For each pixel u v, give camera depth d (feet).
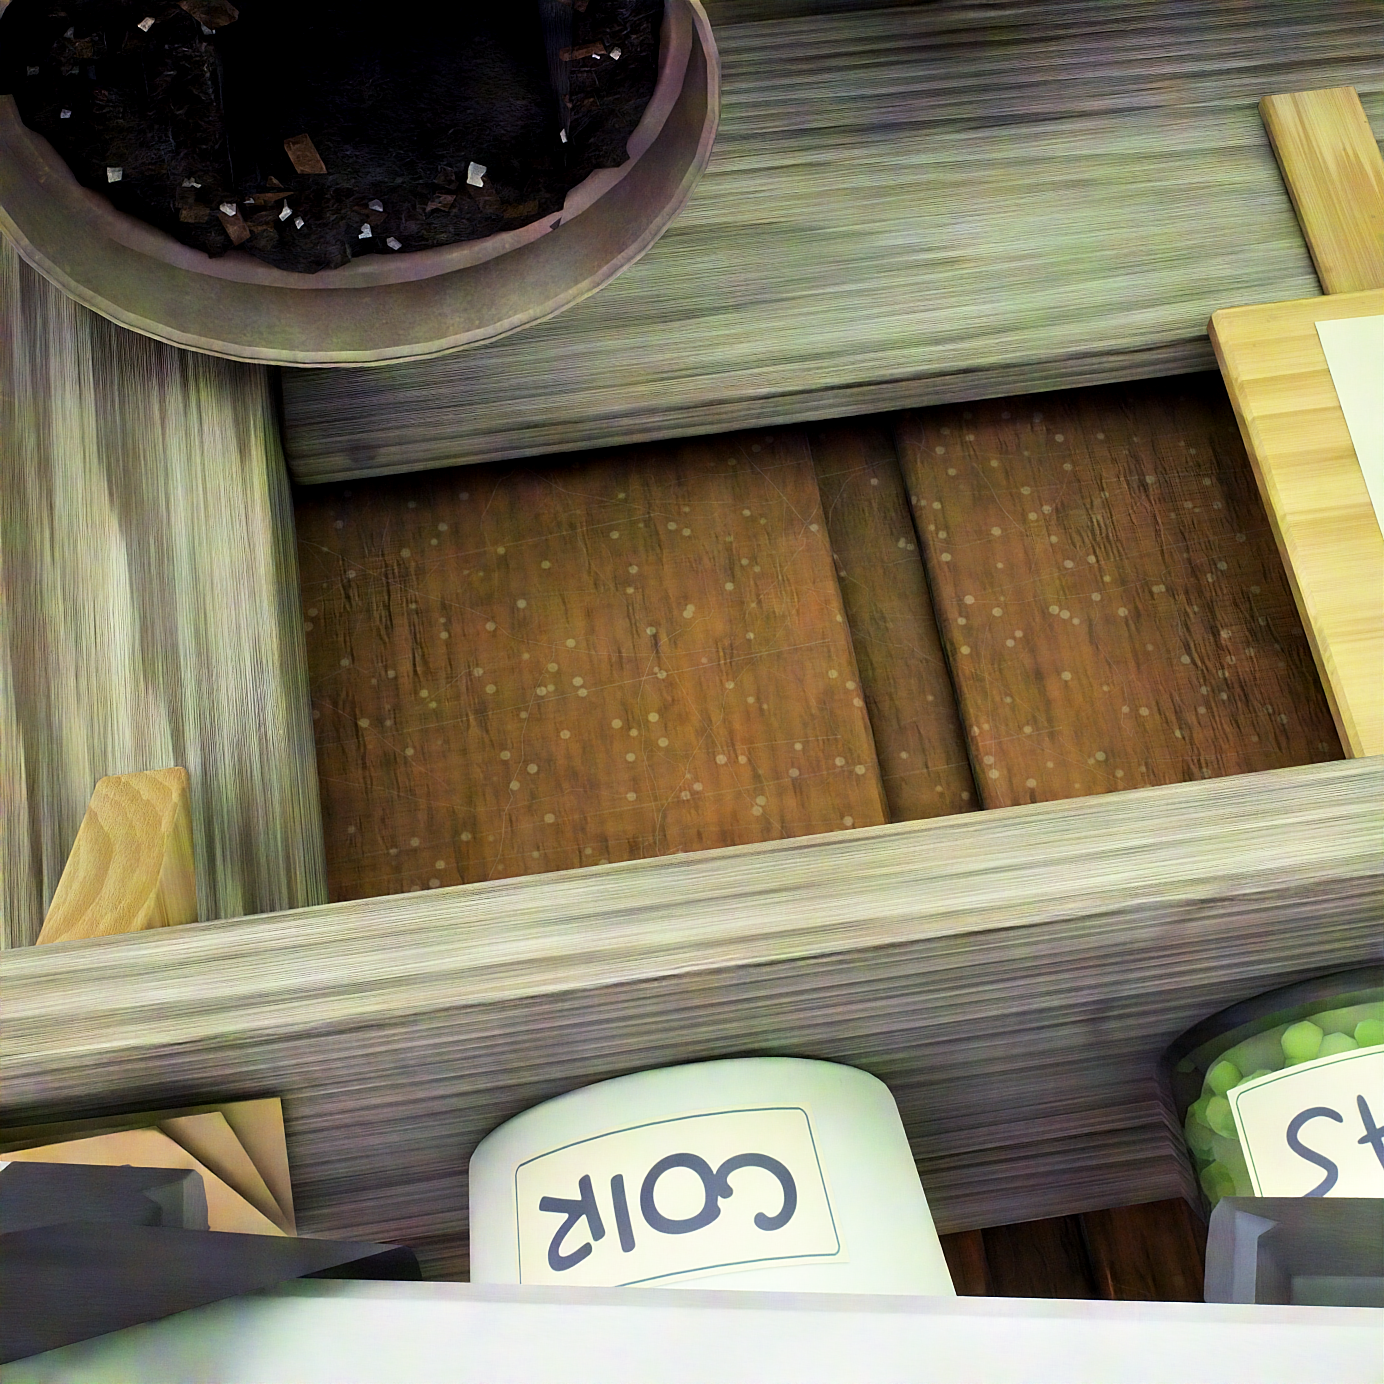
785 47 2.370
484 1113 1.412
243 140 1.895
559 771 2.148
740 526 2.275
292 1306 0.222
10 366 1.989
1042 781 2.148
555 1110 1.382
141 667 1.853
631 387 2.169
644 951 1.254
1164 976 1.388
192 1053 1.244
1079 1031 1.456
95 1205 0.367
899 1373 0.209
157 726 1.828
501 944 1.255
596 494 2.291
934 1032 1.412
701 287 2.224
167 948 1.252
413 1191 1.531
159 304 1.903
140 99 1.760
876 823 2.126
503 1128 1.410
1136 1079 1.569
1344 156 2.284
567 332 2.198
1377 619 1.999
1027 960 1.325
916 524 2.292
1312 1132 1.376
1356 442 2.083
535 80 1.951
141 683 1.846
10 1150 1.281
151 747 1.819
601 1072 1.379
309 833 1.889
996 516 2.284
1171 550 2.268
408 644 2.210
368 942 1.255
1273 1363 0.214
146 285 1.902
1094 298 2.223
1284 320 2.148
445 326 1.976
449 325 1.975
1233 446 2.326
